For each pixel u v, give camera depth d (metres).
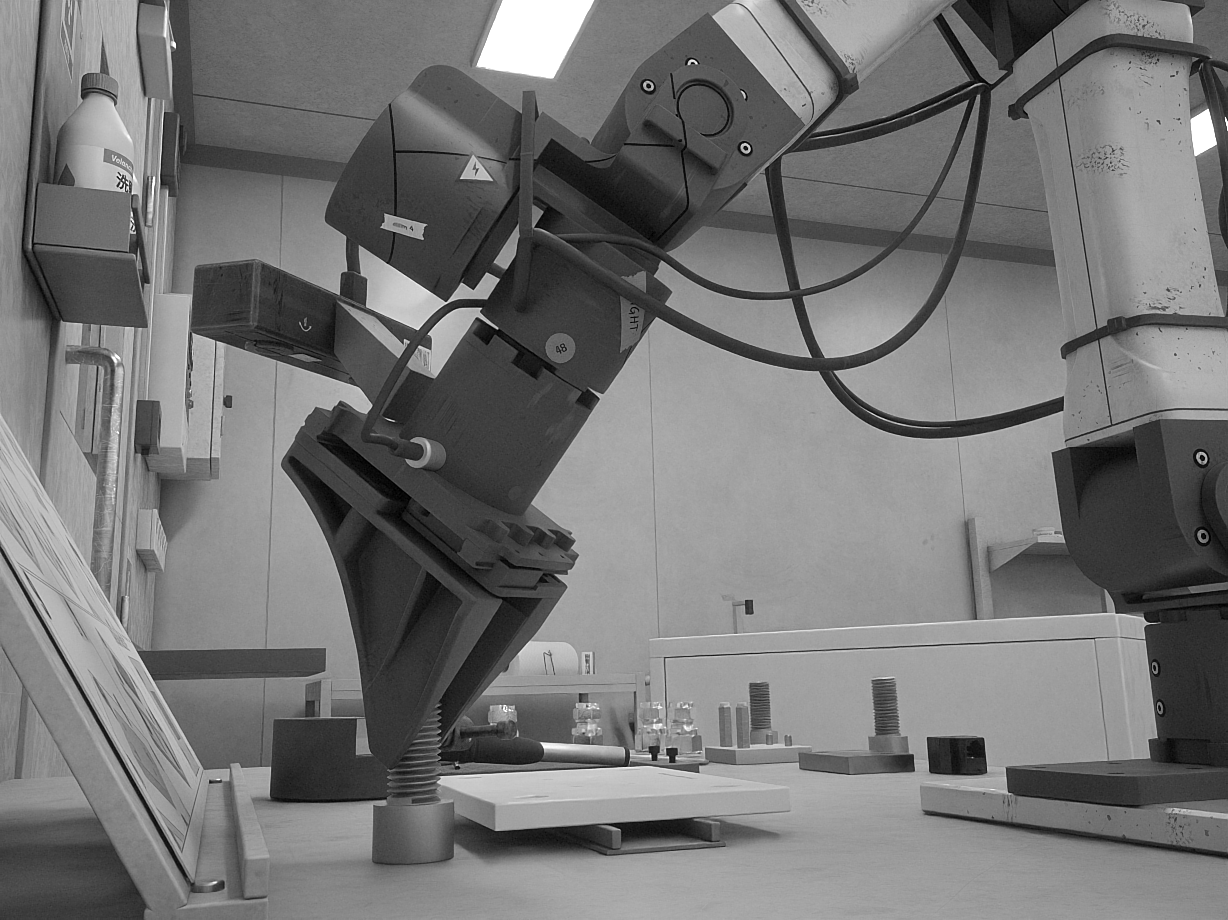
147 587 2.756
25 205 0.999
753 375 3.773
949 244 4.133
